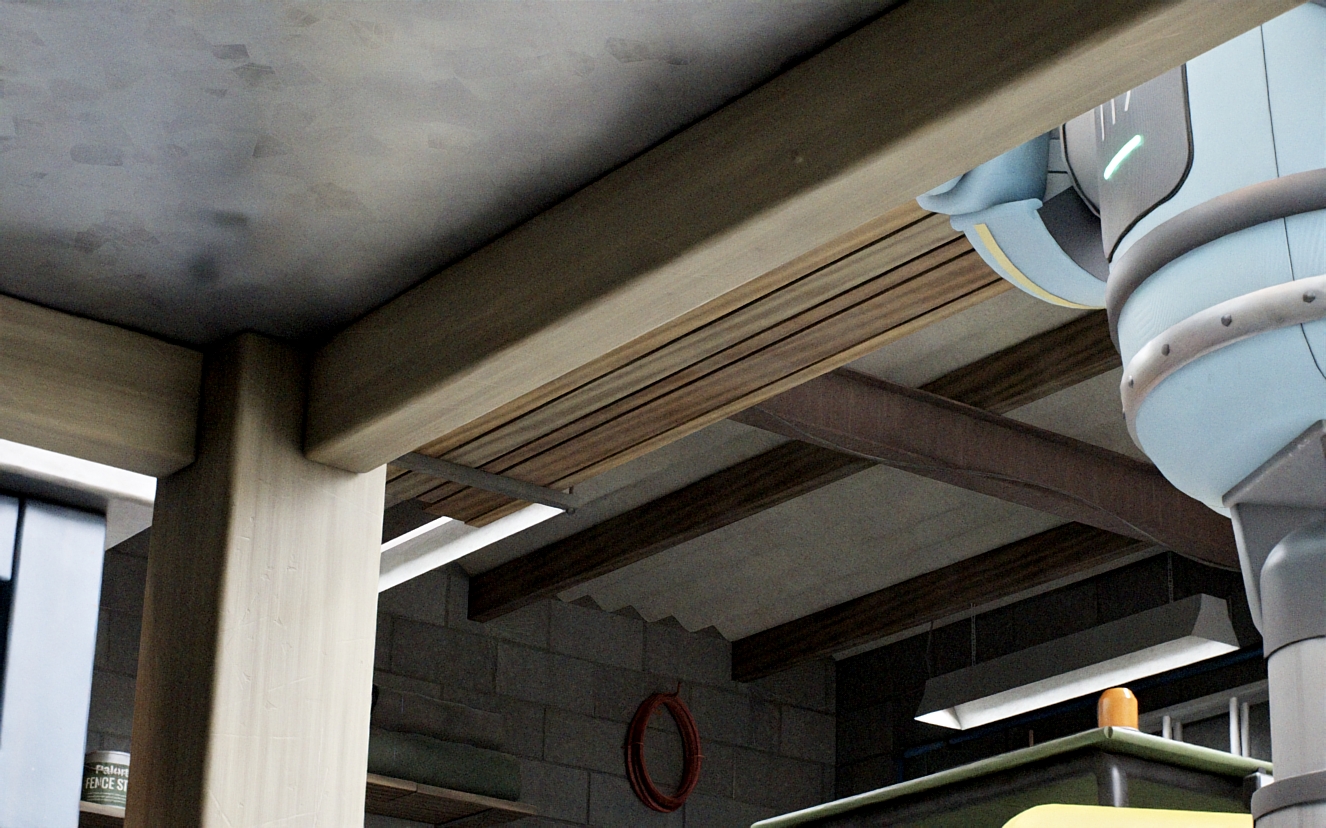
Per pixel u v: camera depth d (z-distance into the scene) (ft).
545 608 31.324
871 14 2.637
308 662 3.283
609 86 2.785
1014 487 24.458
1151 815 11.944
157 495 3.453
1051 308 23.947
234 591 3.252
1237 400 4.890
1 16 2.672
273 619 3.272
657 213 2.853
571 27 2.675
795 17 2.646
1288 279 4.800
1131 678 27.928
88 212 3.082
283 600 3.288
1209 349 4.888
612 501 28.738
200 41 2.714
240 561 3.269
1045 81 2.432
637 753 31.269
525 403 19.869
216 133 2.898
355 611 3.343
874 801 21.074
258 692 3.230
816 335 18.606
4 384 3.251
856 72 2.634
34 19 2.677
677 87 2.783
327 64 2.754
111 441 3.321
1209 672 28.660
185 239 3.144
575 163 2.946
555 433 20.405
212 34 2.700
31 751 4.140
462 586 30.738
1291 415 4.851
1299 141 4.853
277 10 2.655
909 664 32.577
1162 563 29.630
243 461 3.313
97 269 3.226
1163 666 27.592
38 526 4.261
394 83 2.788
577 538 29.249
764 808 32.329
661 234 2.837
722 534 29.303
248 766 3.192
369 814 29.148
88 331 3.341
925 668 32.326
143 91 2.813
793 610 31.794
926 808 20.784
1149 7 2.318
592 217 2.955
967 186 5.895
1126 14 2.338
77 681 4.222
